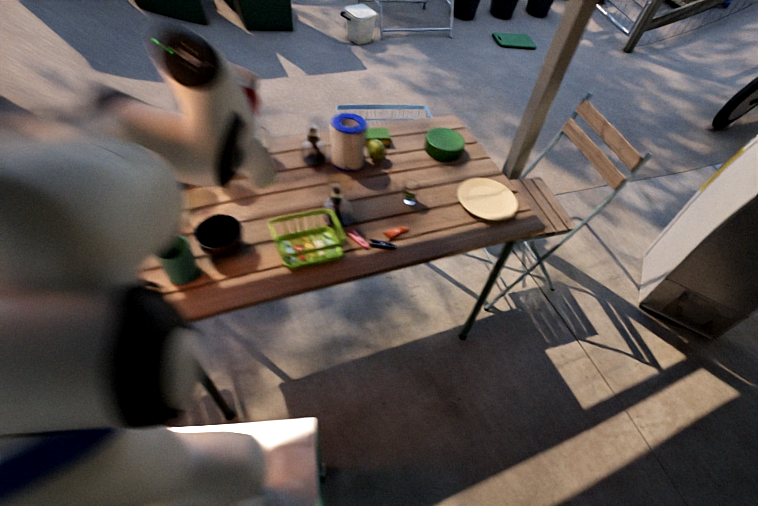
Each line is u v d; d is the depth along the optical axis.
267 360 1.691
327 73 2.930
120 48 2.614
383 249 1.134
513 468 1.623
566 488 1.614
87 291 0.290
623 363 1.981
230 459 0.554
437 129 1.400
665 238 2.174
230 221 1.036
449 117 1.533
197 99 0.500
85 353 0.271
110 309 0.287
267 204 1.152
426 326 1.907
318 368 1.709
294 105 2.650
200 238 1.009
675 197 2.835
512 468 1.623
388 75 3.043
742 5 4.569
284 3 3.035
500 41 3.663
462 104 2.979
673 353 2.069
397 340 1.842
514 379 1.835
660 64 3.984
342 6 3.563
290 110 2.614
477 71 3.316
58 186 0.283
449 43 3.526
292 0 3.435
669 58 4.060
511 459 1.641
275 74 2.823
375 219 1.193
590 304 2.145
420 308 1.955
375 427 1.618
